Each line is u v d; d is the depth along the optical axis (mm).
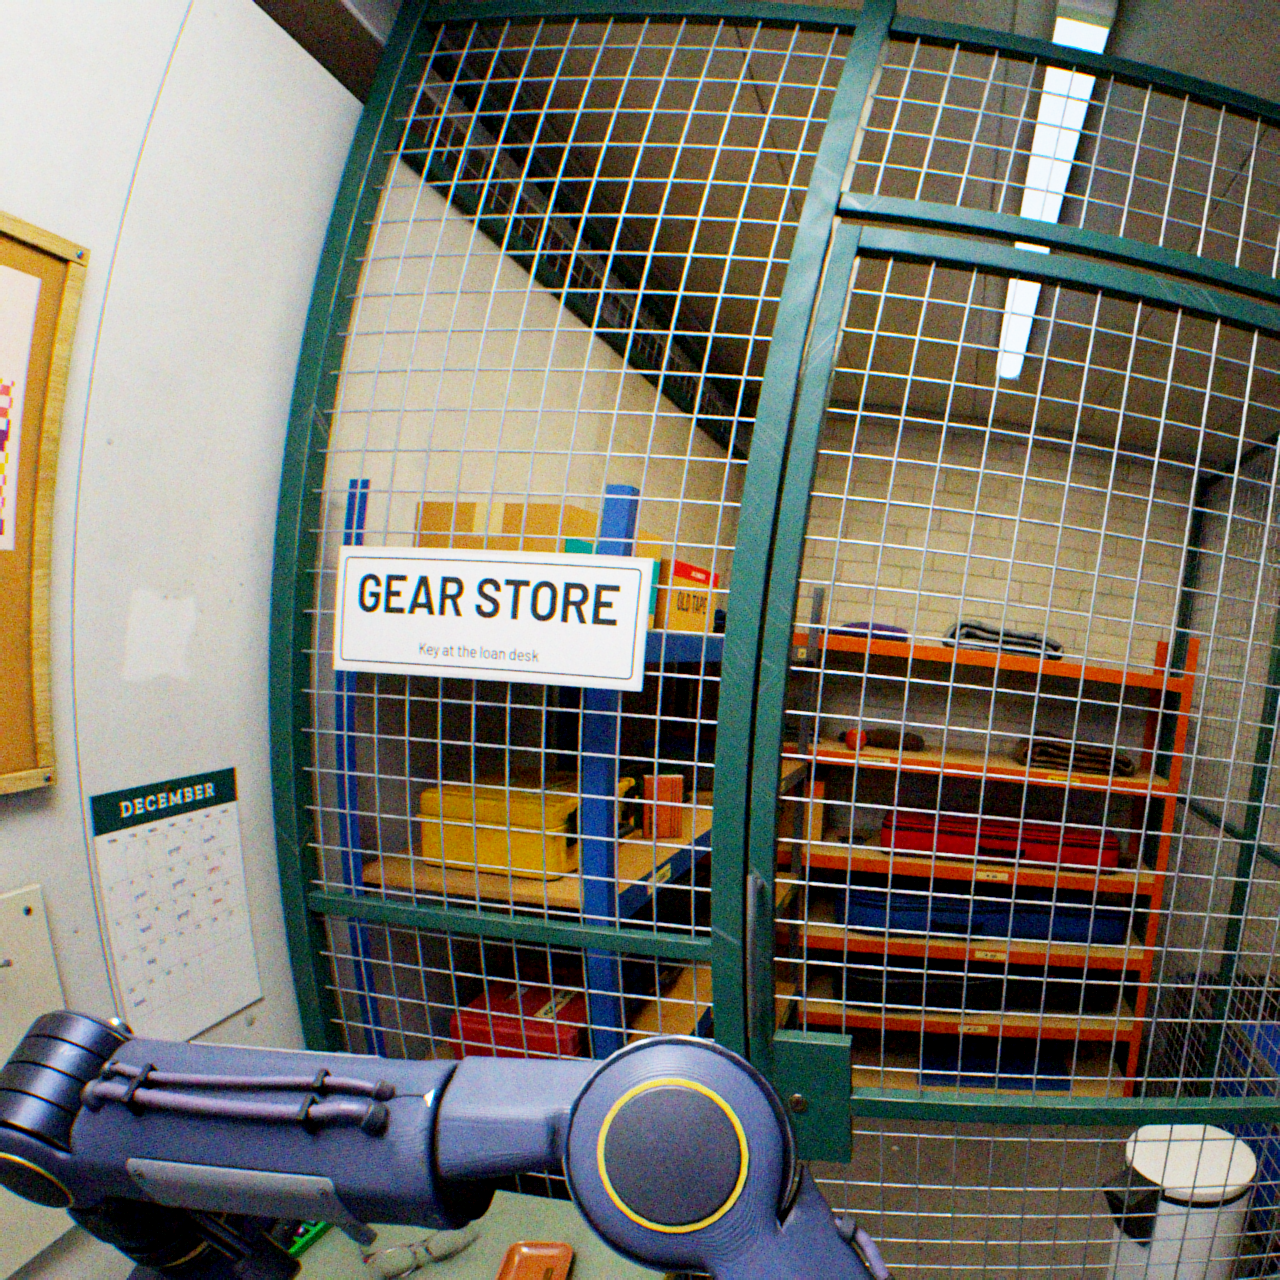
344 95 467
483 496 1049
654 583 1137
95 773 406
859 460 2608
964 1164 2504
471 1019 957
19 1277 276
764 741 832
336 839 802
